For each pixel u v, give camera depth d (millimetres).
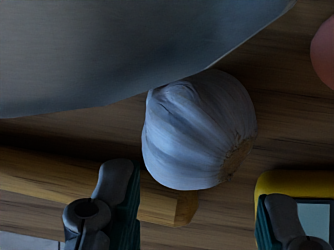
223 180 287
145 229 350
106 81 125
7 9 112
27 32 115
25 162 325
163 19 114
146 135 286
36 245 1483
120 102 322
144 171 325
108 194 232
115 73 123
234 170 295
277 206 247
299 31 293
